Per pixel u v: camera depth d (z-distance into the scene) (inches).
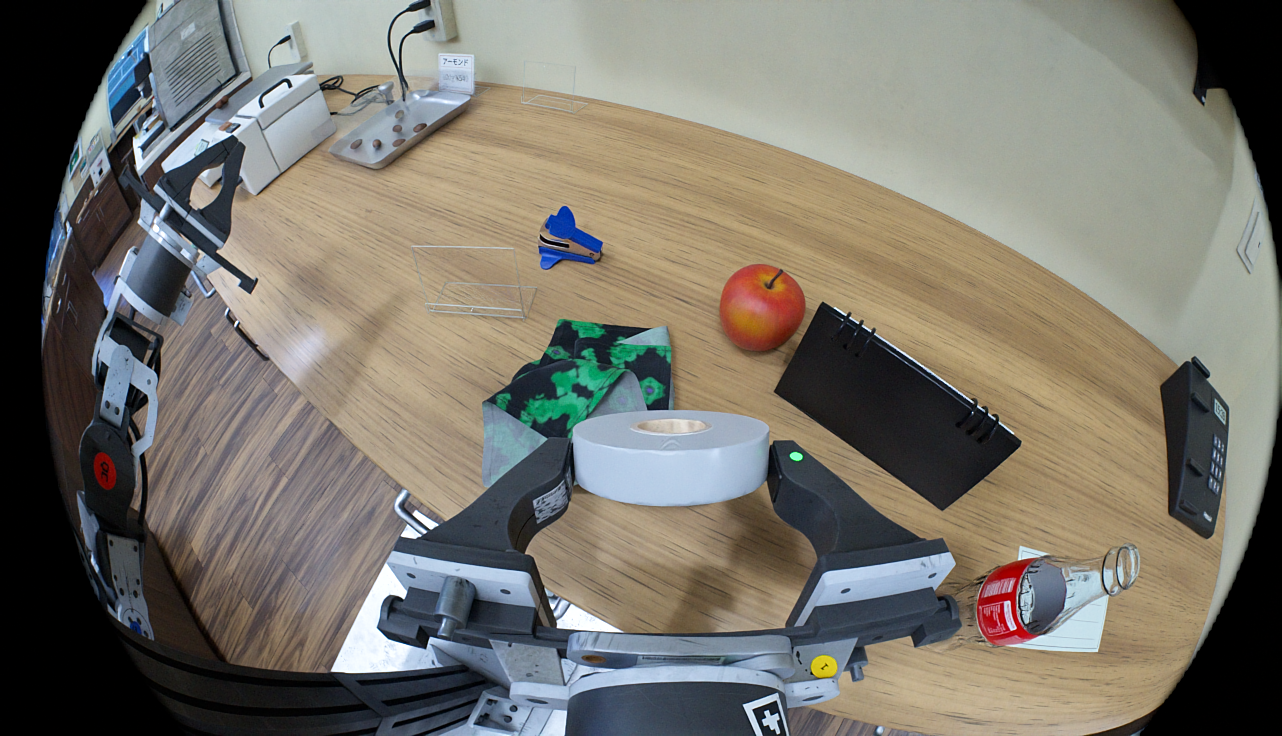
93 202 53.55
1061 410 13.34
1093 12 7.90
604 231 17.63
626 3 18.97
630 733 2.73
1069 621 8.65
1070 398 13.64
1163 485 10.81
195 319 55.80
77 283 34.55
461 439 12.56
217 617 29.28
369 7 24.48
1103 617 8.31
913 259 17.48
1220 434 9.42
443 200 18.89
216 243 8.51
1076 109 11.83
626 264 16.63
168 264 7.04
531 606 4.36
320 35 28.84
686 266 16.64
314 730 5.55
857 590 4.27
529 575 4.26
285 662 29.17
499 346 14.45
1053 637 8.48
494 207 18.51
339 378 13.49
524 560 4.37
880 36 15.02
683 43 19.69
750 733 2.75
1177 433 11.19
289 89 19.08
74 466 13.88
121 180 4.95
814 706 8.53
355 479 43.49
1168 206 10.85
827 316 11.24
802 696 3.58
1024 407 13.45
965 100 15.05
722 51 19.19
